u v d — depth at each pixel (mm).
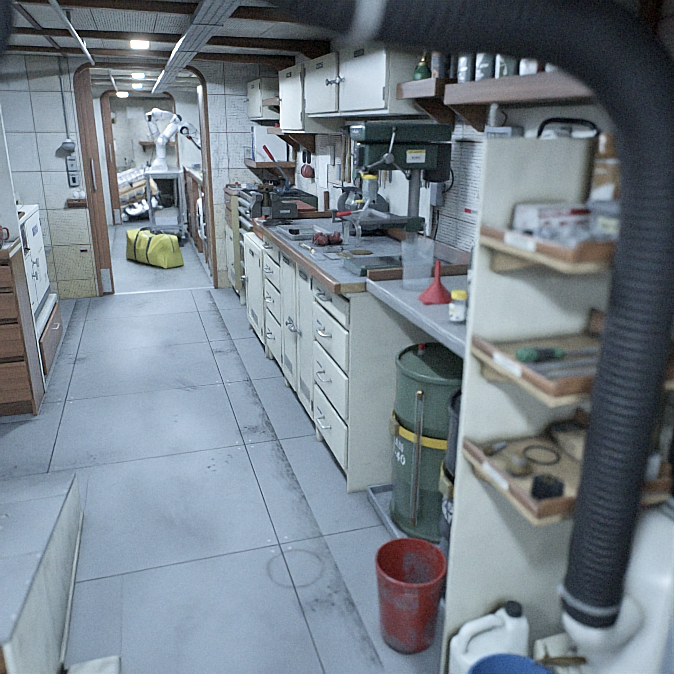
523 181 1247
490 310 1321
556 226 1209
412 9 676
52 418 3176
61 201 5107
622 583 1109
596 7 750
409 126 2220
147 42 3764
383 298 2095
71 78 4853
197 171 7591
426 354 2270
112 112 11067
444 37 714
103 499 2491
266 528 2316
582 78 818
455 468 1808
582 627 1144
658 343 947
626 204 915
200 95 5444
